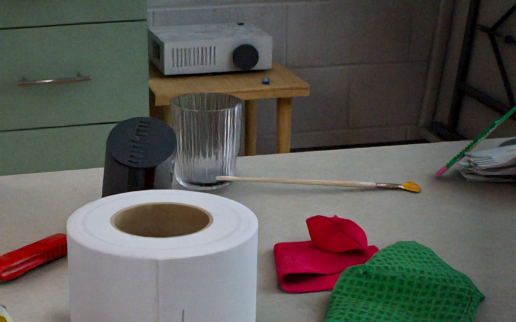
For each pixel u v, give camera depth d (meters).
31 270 1.103
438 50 3.281
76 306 0.918
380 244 1.143
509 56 2.936
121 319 0.882
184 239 0.882
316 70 3.356
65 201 1.282
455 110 3.198
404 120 3.471
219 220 0.918
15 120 2.661
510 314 0.986
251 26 3.086
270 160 1.403
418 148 1.438
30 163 2.708
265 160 1.403
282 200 1.269
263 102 3.365
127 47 2.642
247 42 2.947
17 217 1.239
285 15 3.274
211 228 0.902
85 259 0.885
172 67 2.941
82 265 0.891
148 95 2.697
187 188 1.313
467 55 3.140
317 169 1.367
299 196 1.280
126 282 0.867
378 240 1.153
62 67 2.633
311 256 1.101
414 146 1.447
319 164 1.385
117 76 2.665
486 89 3.057
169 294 0.863
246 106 3.223
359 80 3.393
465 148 1.302
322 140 3.446
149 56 3.108
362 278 1.000
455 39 3.232
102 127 2.706
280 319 0.990
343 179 1.331
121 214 0.943
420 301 0.972
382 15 3.327
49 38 2.601
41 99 2.653
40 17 2.578
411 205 1.246
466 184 1.307
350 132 3.453
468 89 3.107
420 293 0.976
